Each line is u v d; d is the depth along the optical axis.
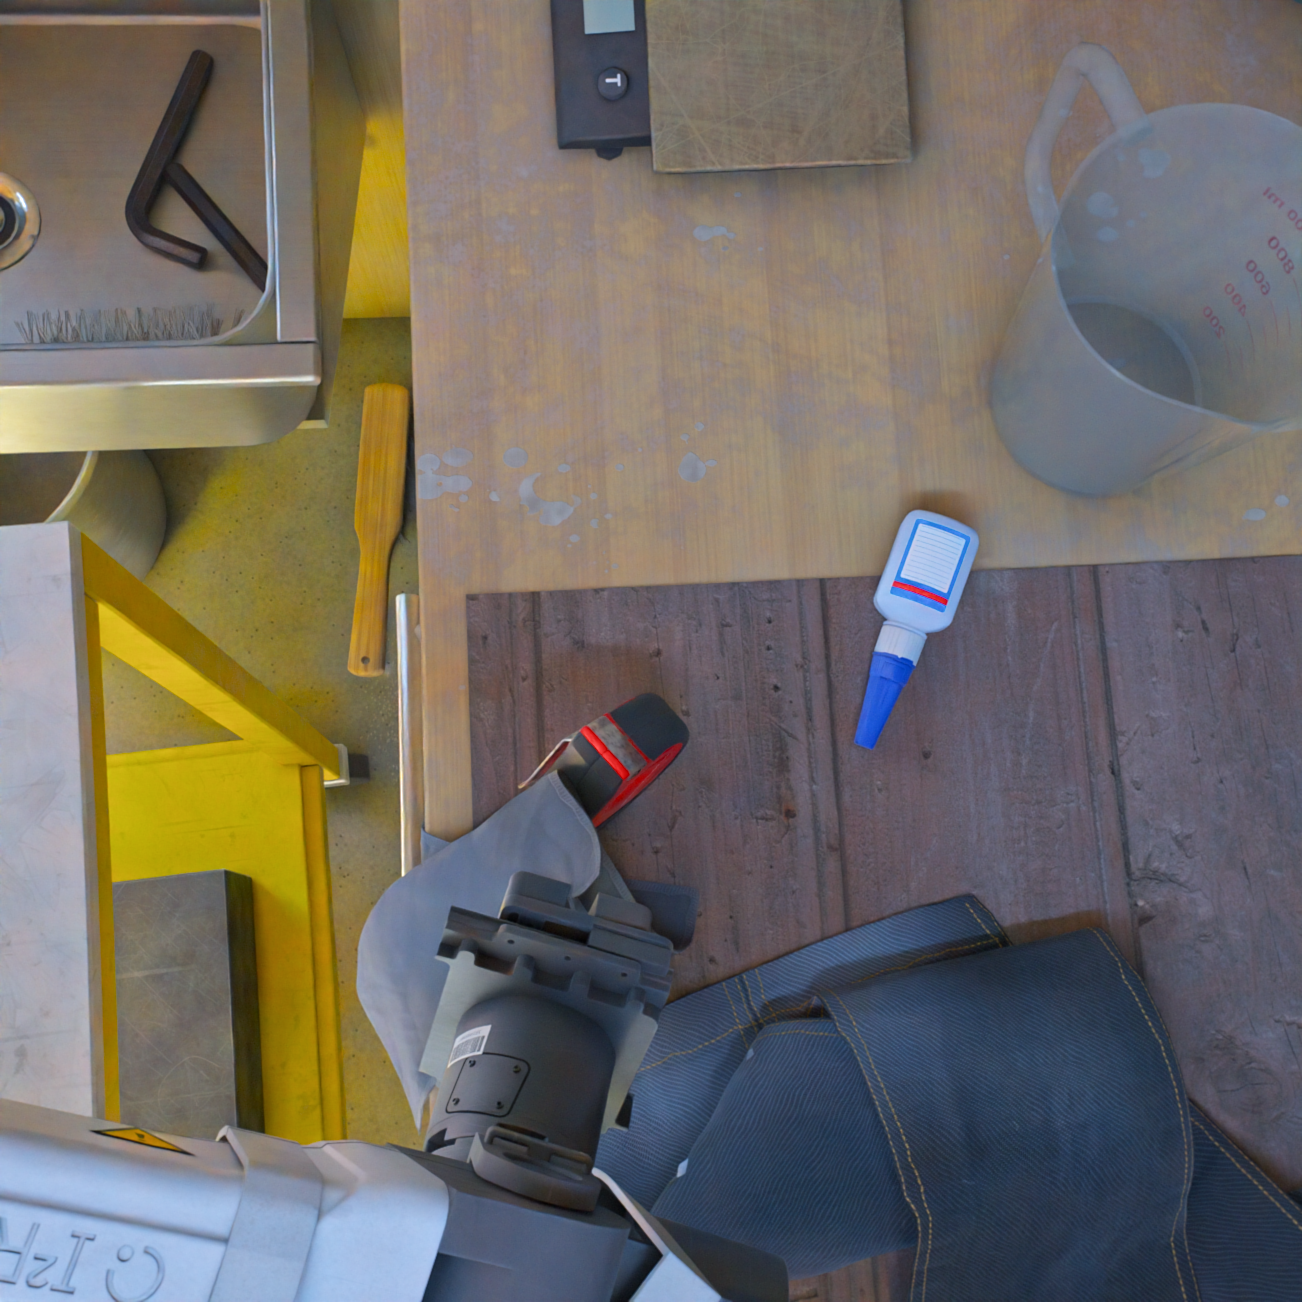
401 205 1.528
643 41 0.841
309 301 0.867
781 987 0.765
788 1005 0.764
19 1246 0.397
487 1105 0.559
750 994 0.762
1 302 1.072
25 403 0.951
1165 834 0.787
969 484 0.819
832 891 0.778
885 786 0.788
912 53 0.862
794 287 0.836
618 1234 0.469
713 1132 0.718
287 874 1.448
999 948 0.772
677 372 0.826
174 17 1.110
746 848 0.781
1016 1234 0.704
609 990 0.589
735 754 0.789
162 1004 1.327
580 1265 0.459
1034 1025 0.725
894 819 0.785
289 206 0.876
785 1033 0.739
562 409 0.821
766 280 0.837
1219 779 0.792
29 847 0.787
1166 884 0.782
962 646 0.802
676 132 0.827
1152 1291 0.734
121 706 1.693
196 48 1.109
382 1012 0.802
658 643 0.798
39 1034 0.771
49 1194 0.402
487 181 0.843
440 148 0.846
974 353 0.832
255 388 0.953
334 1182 0.437
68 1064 0.769
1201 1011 0.772
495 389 0.822
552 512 0.811
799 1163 0.716
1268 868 0.785
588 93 0.837
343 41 1.270
